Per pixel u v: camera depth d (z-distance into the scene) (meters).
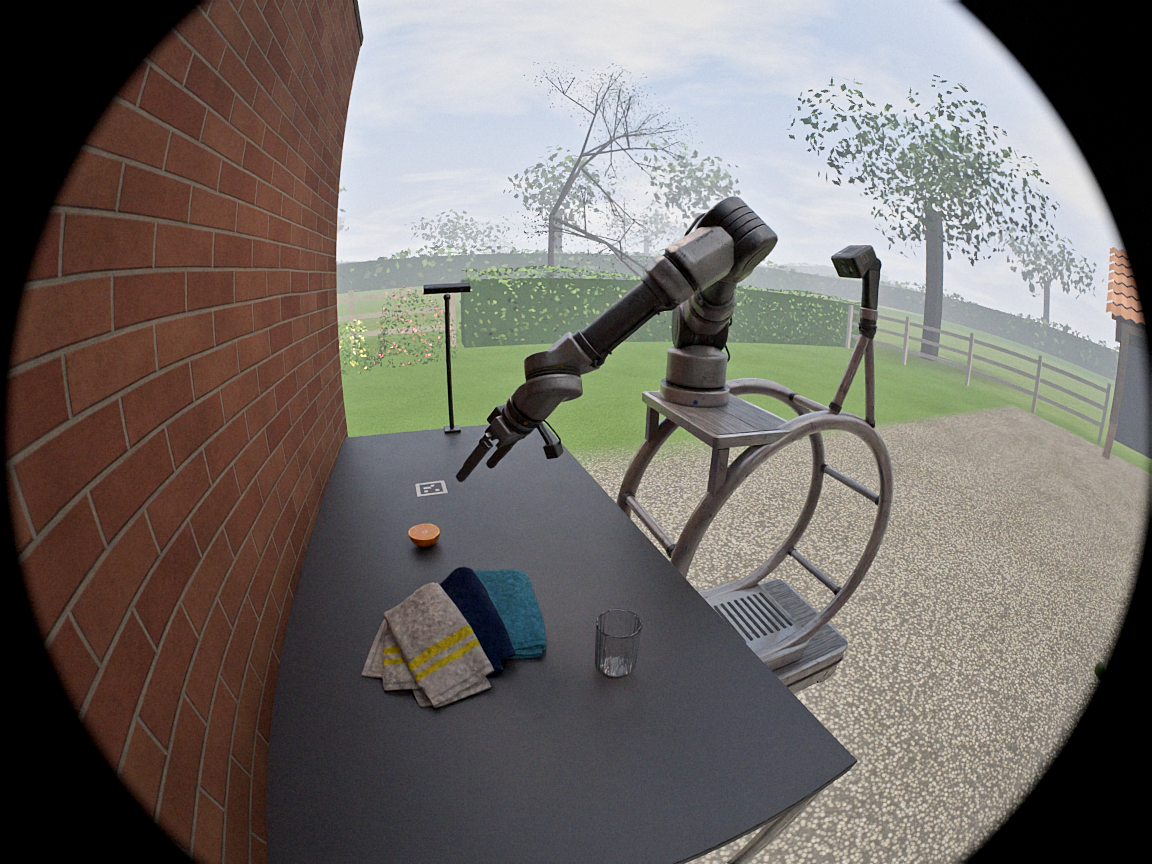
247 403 0.818
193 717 0.343
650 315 0.690
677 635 0.740
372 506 1.144
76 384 0.232
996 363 6.859
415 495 1.220
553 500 1.224
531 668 0.665
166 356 0.458
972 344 7.422
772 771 0.448
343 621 0.719
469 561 0.943
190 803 0.225
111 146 0.190
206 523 0.568
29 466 0.147
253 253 0.801
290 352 1.163
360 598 0.789
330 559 0.898
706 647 0.706
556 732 0.544
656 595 0.850
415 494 1.226
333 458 1.706
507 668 0.661
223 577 0.595
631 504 1.238
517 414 0.757
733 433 0.929
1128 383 3.792
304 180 1.127
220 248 0.616
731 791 0.429
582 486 1.309
